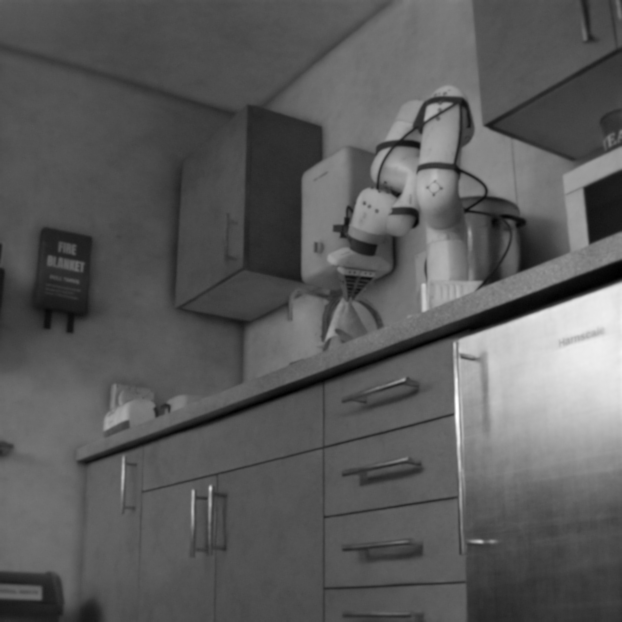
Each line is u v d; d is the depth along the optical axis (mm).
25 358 3081
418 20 2934
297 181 3206
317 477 1942
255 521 2123
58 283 3167
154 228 3474
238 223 3077
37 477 3003
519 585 1370
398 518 1699
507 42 2087
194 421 2426
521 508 1395
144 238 3440
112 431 2954
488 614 1412
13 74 3304
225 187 3207
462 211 1858
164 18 3170
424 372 1708
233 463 2253
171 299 3440
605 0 1844
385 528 1726
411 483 1686
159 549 2527
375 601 1713
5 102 3261
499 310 1540
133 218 3435
